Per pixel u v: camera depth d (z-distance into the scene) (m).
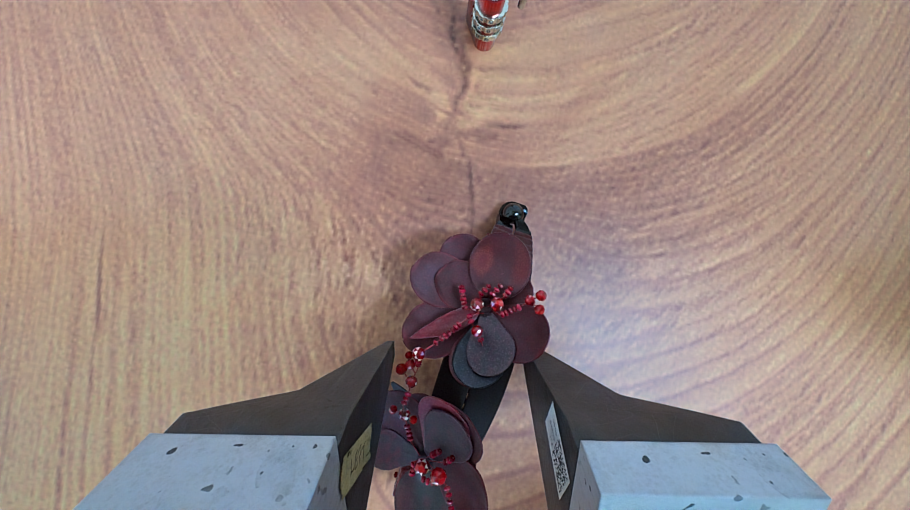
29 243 0.149
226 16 0.157
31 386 0.147
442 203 0.159
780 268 0.166
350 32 0.160
